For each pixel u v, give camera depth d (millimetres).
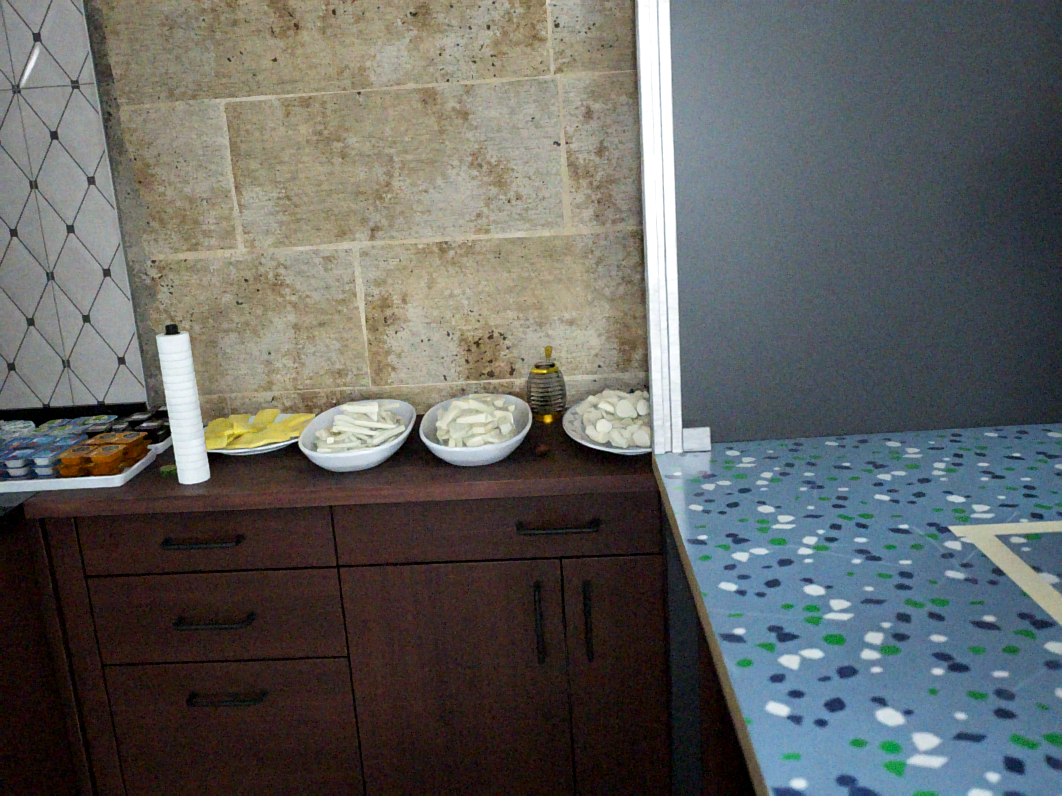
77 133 1940
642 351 2000
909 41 1312
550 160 1922
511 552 1686
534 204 1941
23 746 1669
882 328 1406
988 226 1368
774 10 1306
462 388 2039
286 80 1908
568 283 1974
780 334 1411
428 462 1731
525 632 1721
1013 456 1308
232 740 1804
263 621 1742
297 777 1816
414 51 1883
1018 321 1399
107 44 1909
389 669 1752
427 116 1911
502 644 1729
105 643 1769
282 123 1929
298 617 1736
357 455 1669
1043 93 1325
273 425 1934
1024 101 1328
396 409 1989
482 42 1873
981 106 1330
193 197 1973
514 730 1769
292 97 1918
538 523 1670
